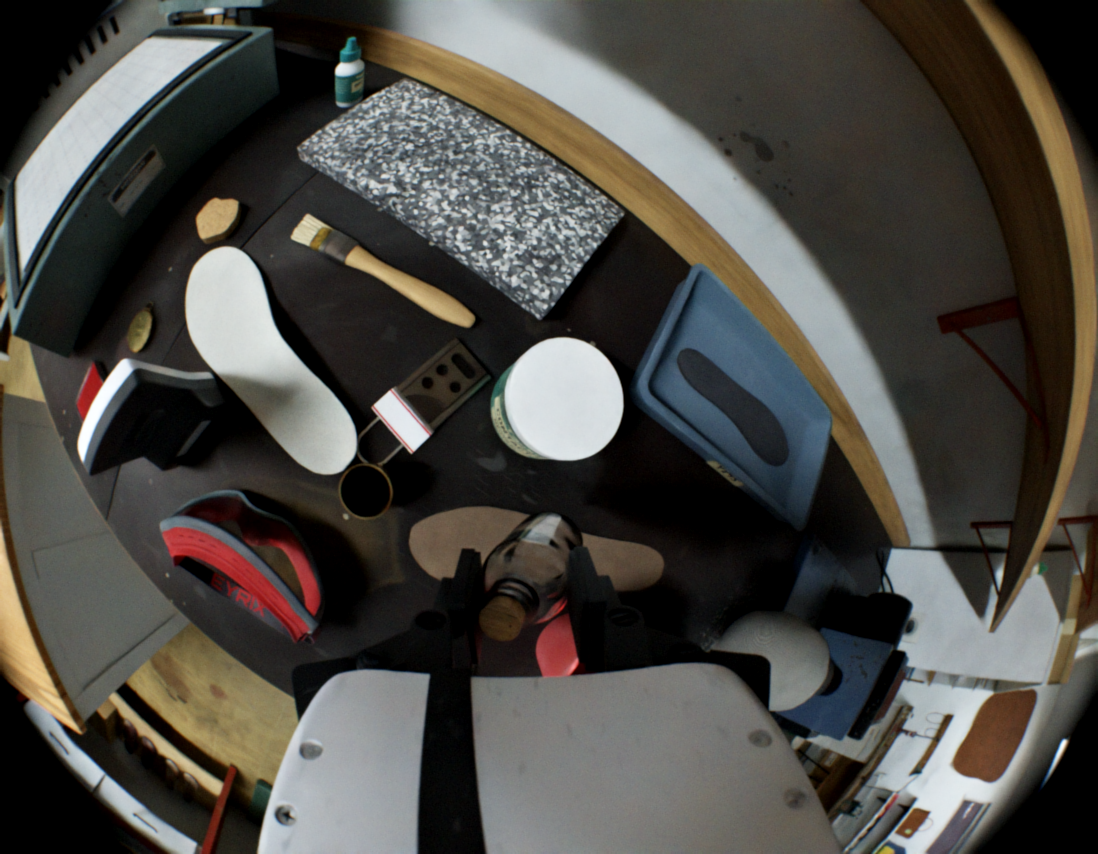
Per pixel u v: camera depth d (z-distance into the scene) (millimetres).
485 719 54
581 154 363
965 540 461
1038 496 104
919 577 574
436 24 251
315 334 278
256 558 187
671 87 256
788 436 474
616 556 358
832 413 490
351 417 286
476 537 312
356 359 291
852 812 788
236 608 222
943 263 205
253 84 182
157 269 201
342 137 269
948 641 371
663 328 354
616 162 352
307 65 260
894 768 929
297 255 273
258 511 227
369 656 80
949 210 155
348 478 269
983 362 228
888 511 578
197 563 201
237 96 176
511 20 233
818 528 503
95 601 205
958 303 219
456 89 328
